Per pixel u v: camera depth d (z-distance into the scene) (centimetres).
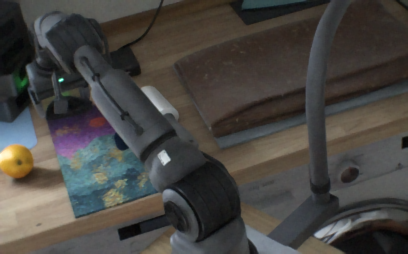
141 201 146.2
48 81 148.4
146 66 182.9
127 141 106.7
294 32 177.9
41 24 122.9
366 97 161.0
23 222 145.4
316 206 121.9
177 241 107.1
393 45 168.8
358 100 160.5
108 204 145.8
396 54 165.7
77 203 147.2
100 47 114.3
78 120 168.6
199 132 160.1
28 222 145.2
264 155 151.6
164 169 102.9
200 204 100.6
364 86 159.7
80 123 167.6
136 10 197.6
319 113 112.1
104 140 161.7
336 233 171.1
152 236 160.5
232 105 158.5
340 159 165.2
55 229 143.5
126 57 181.4
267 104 158.9
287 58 172.5
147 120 105.5
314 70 110.3
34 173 156.6
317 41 111.1
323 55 110.4
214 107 160.2
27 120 171.3
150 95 163.7
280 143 153.8
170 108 159.9
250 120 157.0
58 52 113.3
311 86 110.7
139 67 179.1
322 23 112.5
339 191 170.7
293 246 117.4
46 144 163.8
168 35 192.9
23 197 151.1
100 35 115.0
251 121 157.1
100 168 154.6
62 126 167.7
